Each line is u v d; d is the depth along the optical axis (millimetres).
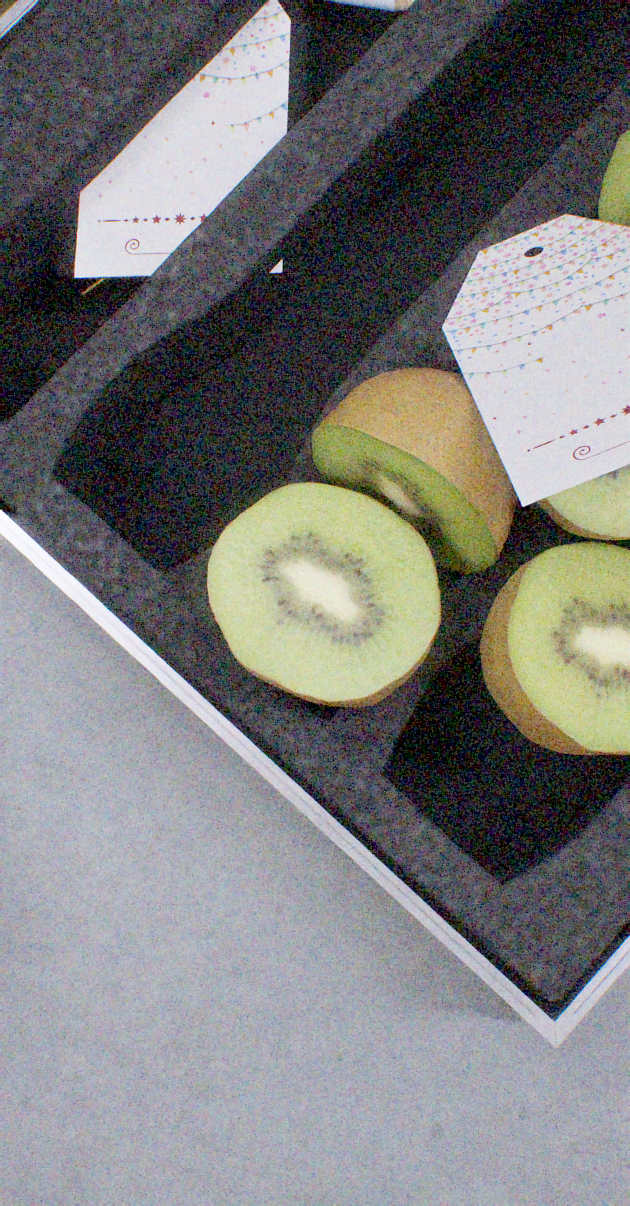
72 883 433
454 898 372
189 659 384
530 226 401
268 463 441
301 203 405
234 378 446
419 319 399
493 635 355
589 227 388
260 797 435
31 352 451
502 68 453
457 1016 422
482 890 372
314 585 360
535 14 441
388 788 377
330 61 462
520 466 327
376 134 408
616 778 393
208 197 423
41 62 416
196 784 436
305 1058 422
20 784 439
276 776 380
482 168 454
